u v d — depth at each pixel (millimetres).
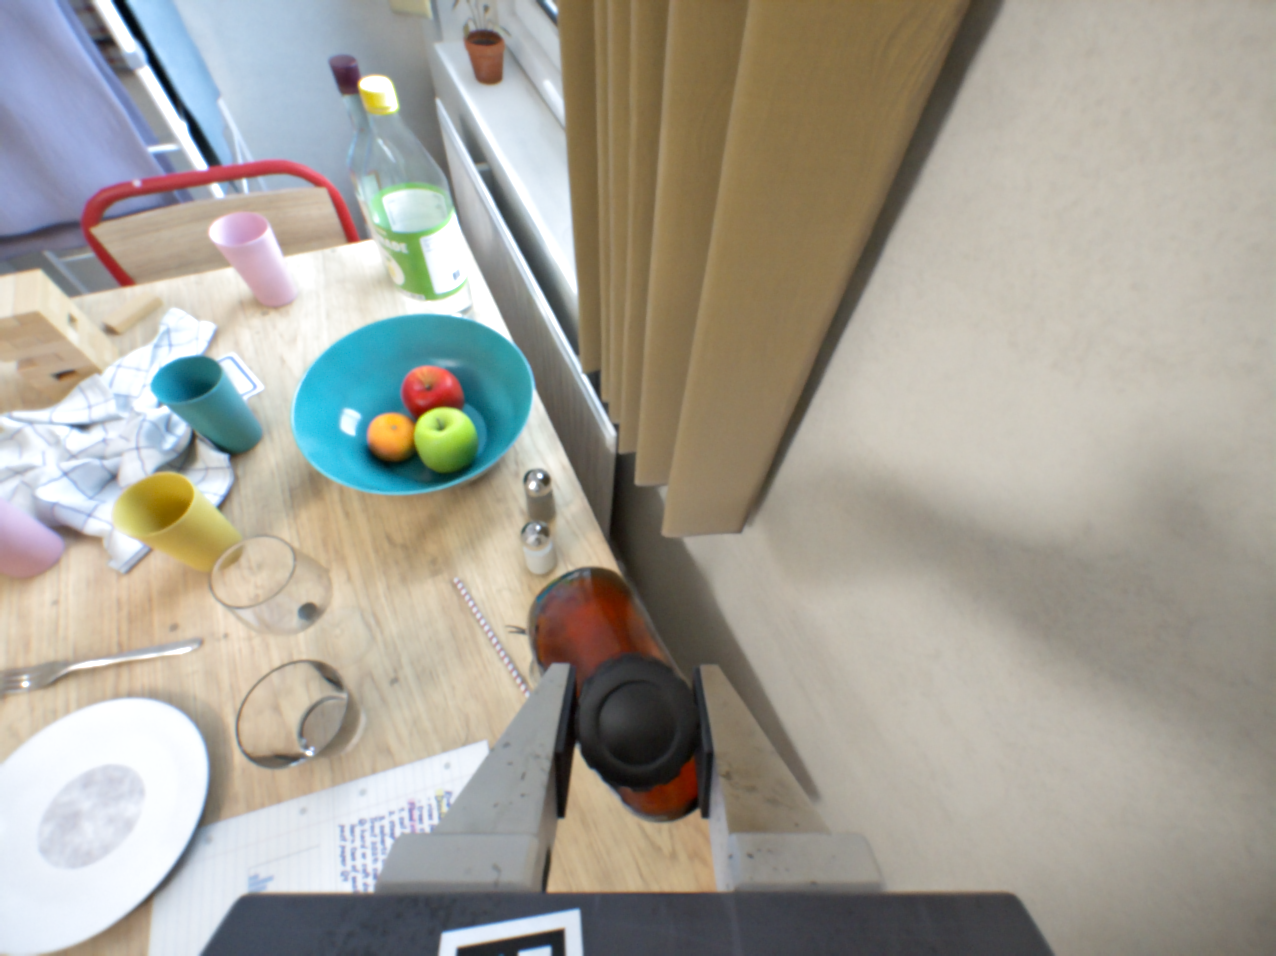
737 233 290
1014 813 394
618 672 142
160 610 623
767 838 107
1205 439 224
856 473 430
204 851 517
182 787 533
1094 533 277
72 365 717
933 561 385
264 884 509
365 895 88
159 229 909
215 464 699
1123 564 269
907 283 329
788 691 687
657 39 298
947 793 459
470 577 673
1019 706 358
